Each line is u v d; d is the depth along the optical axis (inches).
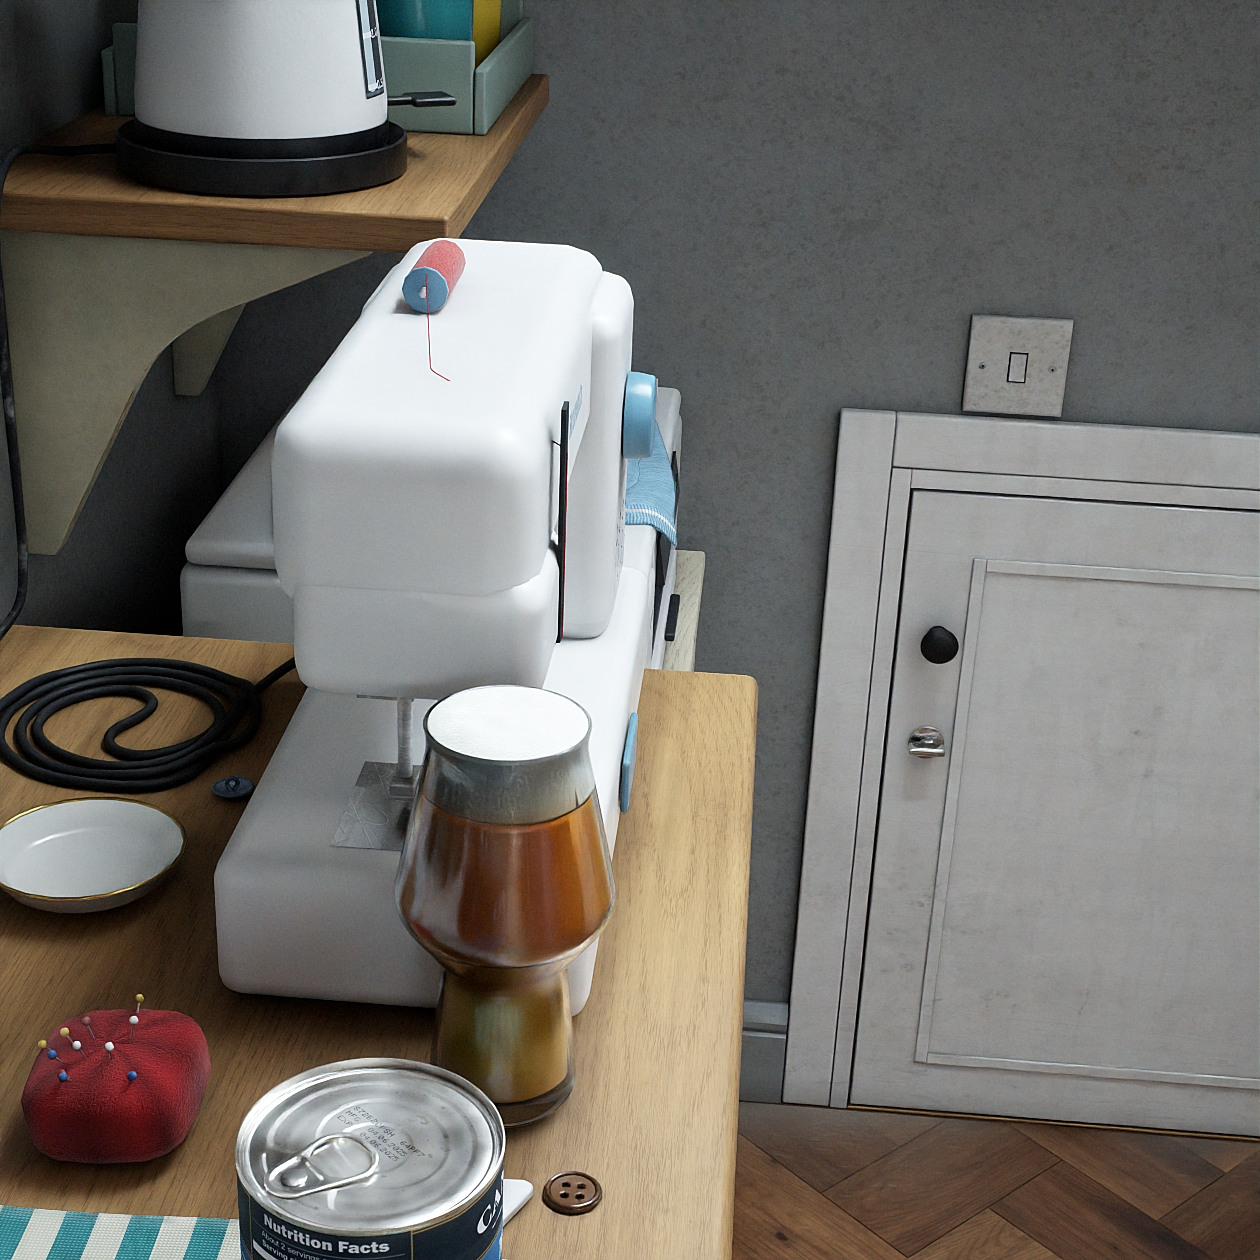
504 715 31.09
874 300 68.85
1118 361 69.05
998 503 70.91
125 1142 31.55
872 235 67.95
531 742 30.51
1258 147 65.77
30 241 50.48
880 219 67.70
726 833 42.47
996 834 76.32
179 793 43.12
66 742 45.00
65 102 54.65
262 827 36.17
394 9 54.84
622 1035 35.86
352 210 46.68
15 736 45.17
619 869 40.98
